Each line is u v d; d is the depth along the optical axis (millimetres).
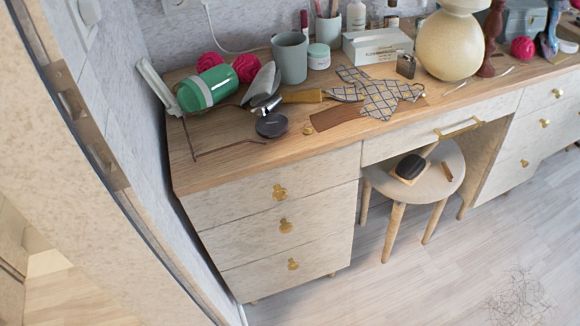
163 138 769
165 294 521
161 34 838
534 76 787
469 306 1073
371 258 1265
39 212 321
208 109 707
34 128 261
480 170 1087
